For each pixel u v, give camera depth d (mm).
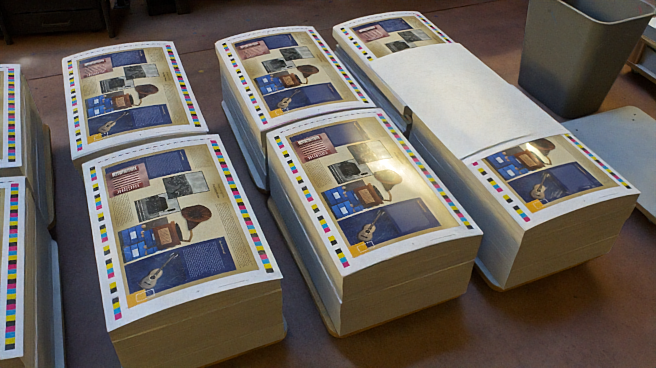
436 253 1151
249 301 1080
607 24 1673
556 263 1340
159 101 1477
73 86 1535
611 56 1798
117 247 1112
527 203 1230
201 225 1151
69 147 1793
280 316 1160
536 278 1359
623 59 1839
